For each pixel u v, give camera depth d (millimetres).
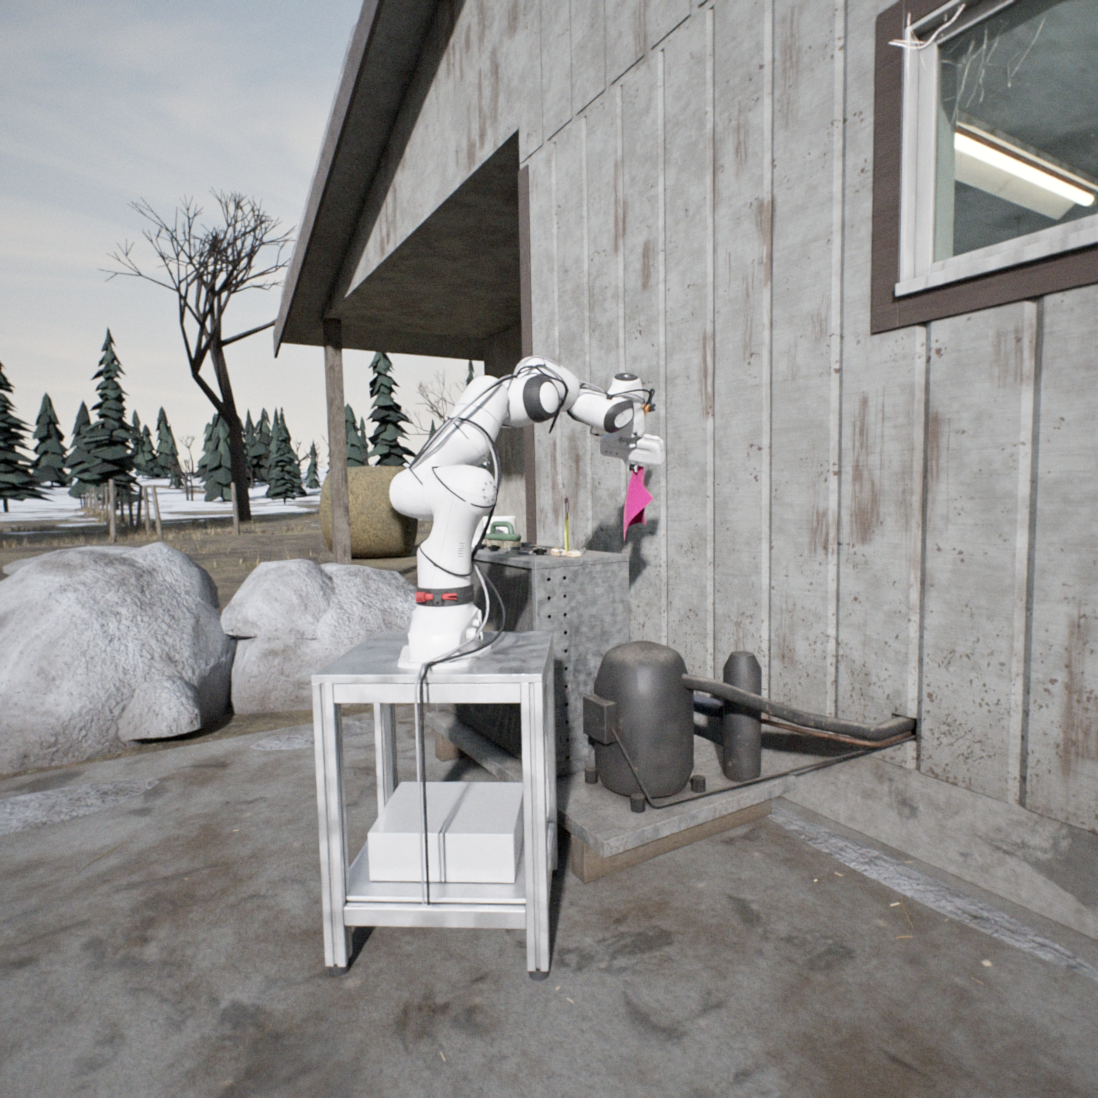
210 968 1342
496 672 1258
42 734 2416
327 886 1298
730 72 2044
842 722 1675
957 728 1582
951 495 1563
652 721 1664
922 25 1559
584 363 2784
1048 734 1422
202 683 2867
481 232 4350
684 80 2208
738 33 2009
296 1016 1213
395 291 5559
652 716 1663
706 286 2178
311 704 3018
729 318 2104
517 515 6899
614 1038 1150
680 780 1705
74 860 1760
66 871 1708
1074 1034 1138
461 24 3564
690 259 2232
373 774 2267
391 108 4379
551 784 1615
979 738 1542
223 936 1440
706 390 2205
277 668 3013
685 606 2351
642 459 2042
